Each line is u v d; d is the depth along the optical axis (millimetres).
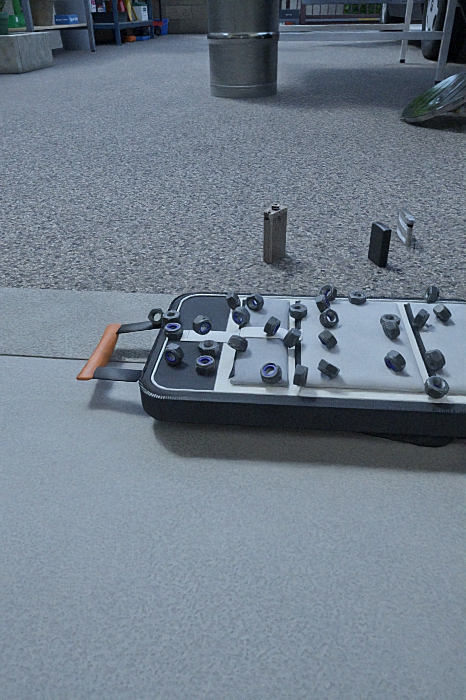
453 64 3334
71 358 580
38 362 576
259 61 2173
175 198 1067
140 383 467
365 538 379
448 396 442
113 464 445
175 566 363
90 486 425
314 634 322
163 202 1046
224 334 529
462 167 1234
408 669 304
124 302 687
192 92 2413
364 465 440
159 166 1286
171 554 371
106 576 357
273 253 786
